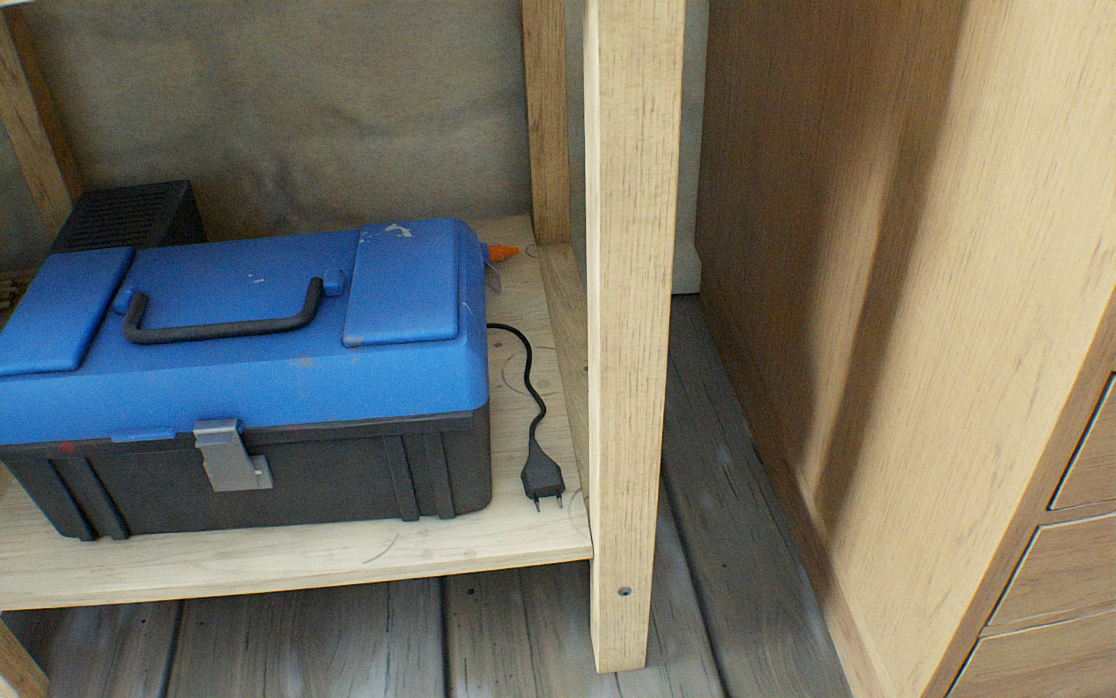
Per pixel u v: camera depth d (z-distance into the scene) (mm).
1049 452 441
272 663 816
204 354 626
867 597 695
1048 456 443
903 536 620
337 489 696
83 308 660
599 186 476
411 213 1120
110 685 796
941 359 543
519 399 841
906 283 581
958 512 536
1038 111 411
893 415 621
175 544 716
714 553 899
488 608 860
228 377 617
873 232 624
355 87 1003
